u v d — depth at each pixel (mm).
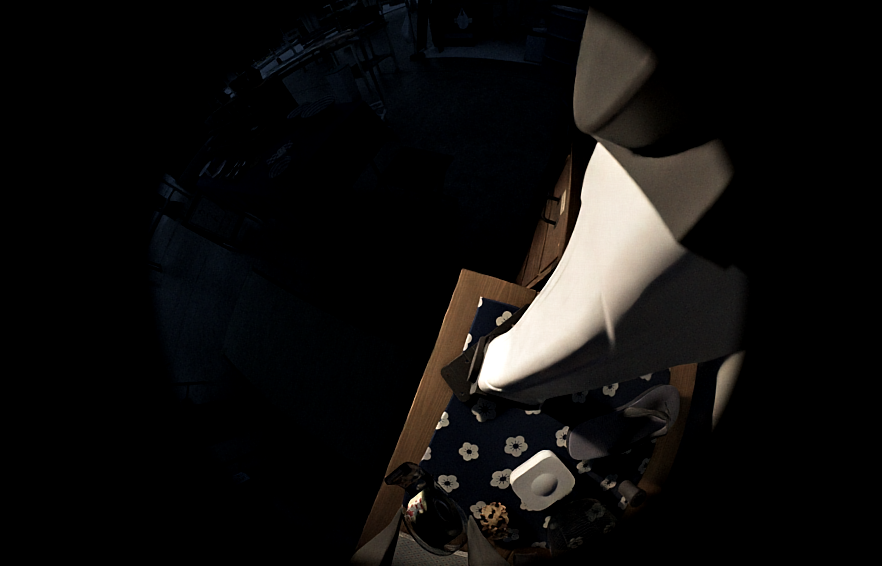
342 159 756
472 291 362
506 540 205
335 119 693
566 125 485
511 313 342
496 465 264
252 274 1343
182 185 1961
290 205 606
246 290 1304
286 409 987
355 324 1119
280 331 1158
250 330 1187
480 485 254
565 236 312
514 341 133
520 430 280
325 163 681
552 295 86
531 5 2217
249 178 669
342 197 828
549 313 83
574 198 332
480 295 358
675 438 216
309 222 692
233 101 595
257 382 1057
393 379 1006
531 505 212
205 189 871
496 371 147
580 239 62
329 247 805
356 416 955
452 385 307
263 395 1024
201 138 1994
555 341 67
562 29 1153
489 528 211
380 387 998
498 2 1642
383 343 1072
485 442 280
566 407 281
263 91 574
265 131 674
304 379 1043
